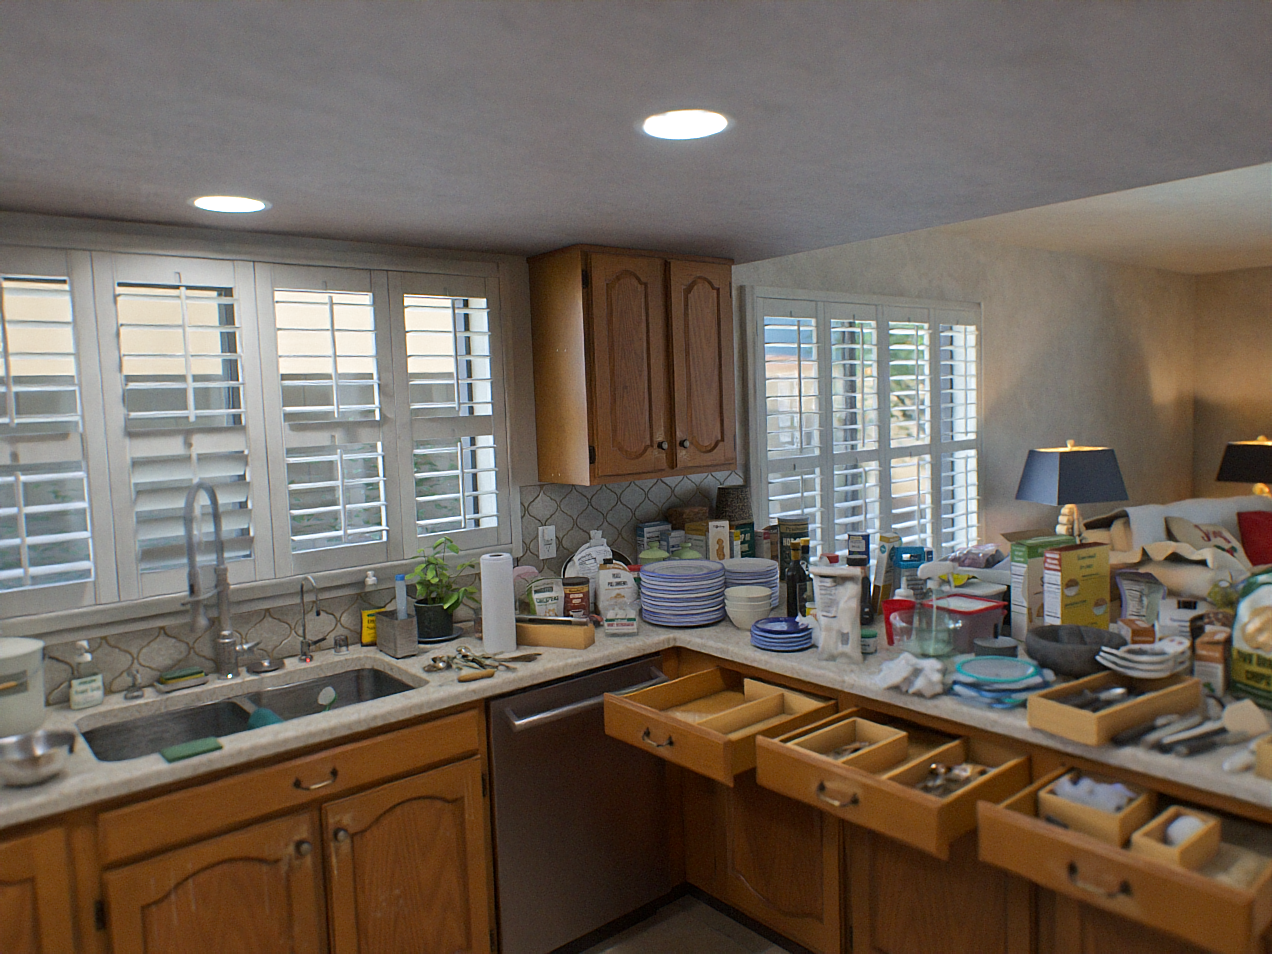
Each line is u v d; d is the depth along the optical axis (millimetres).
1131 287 6242
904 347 4511
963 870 2078
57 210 2188
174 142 1682
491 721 2368
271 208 2250
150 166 1836
